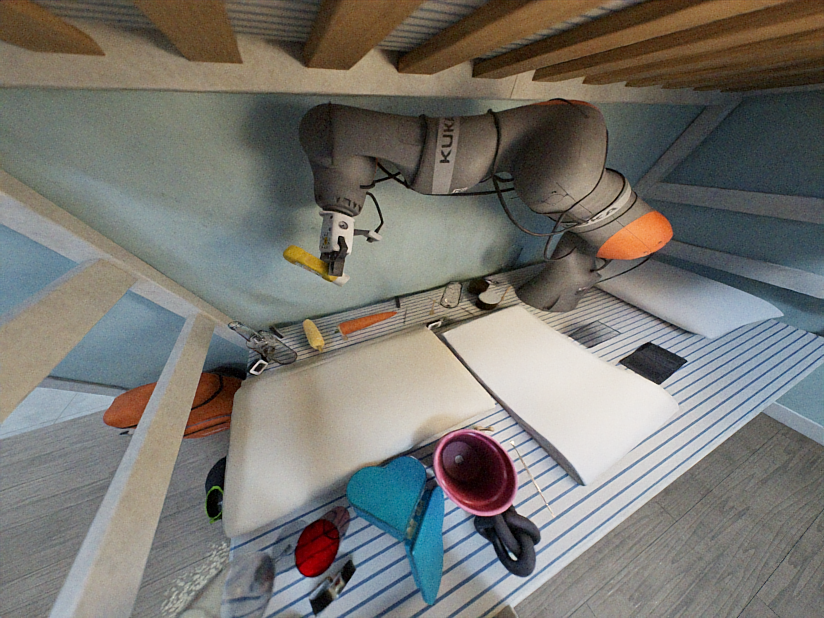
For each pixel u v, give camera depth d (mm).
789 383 560
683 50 285
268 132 382
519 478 412
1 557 631
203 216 451
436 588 297
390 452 422
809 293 684
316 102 372
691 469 757
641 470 417
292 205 496
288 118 376
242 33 245
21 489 756
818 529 638
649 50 294
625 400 472
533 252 1094
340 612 300
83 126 308
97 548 247
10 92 269
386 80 352
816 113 591
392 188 549
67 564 617
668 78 448
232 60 274
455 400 496
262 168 421
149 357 732
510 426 485
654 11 202
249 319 754
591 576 580
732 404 513
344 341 701
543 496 390
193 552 630
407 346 623
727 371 583
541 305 788
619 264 867
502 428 482
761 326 711
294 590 315
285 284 682
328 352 666
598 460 400
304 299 771
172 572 602
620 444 421
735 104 669
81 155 329
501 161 370
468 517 371
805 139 617
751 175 711
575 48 267
